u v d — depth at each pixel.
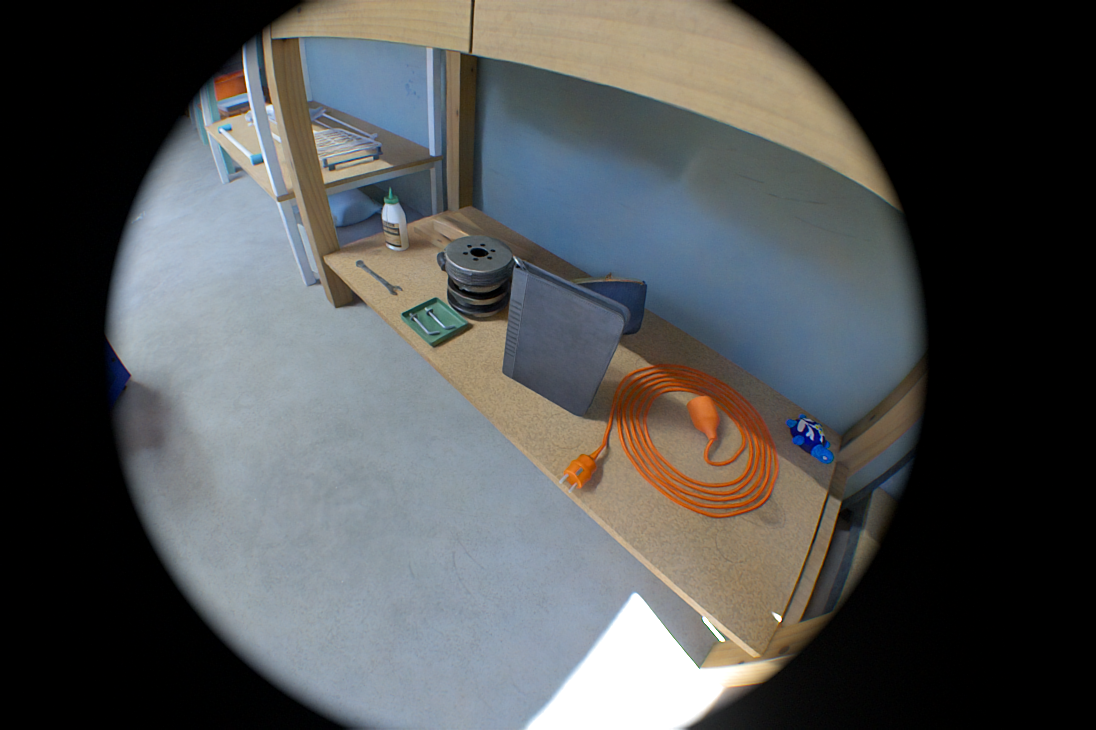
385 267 0.898
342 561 0.596
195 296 1.013
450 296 0.808
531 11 0.226
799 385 0.727
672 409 0.681
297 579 0.564
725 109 0.182
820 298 0.623
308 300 1.049
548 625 0.564
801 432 0.633
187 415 0.742
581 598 0.598
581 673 0.517
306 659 0.481
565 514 0.700
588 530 0.683
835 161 0.155
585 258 0.990
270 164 0.815
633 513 0.535
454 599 0.578
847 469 0.640
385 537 0.634
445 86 1.032
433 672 0.500
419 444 0.771
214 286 1.053
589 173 0.854
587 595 0.602
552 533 0.673
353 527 0.639
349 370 0.887
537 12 0.223
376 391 0.853
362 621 0.536
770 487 0.575
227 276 1.092
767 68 0.155
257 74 0.668
